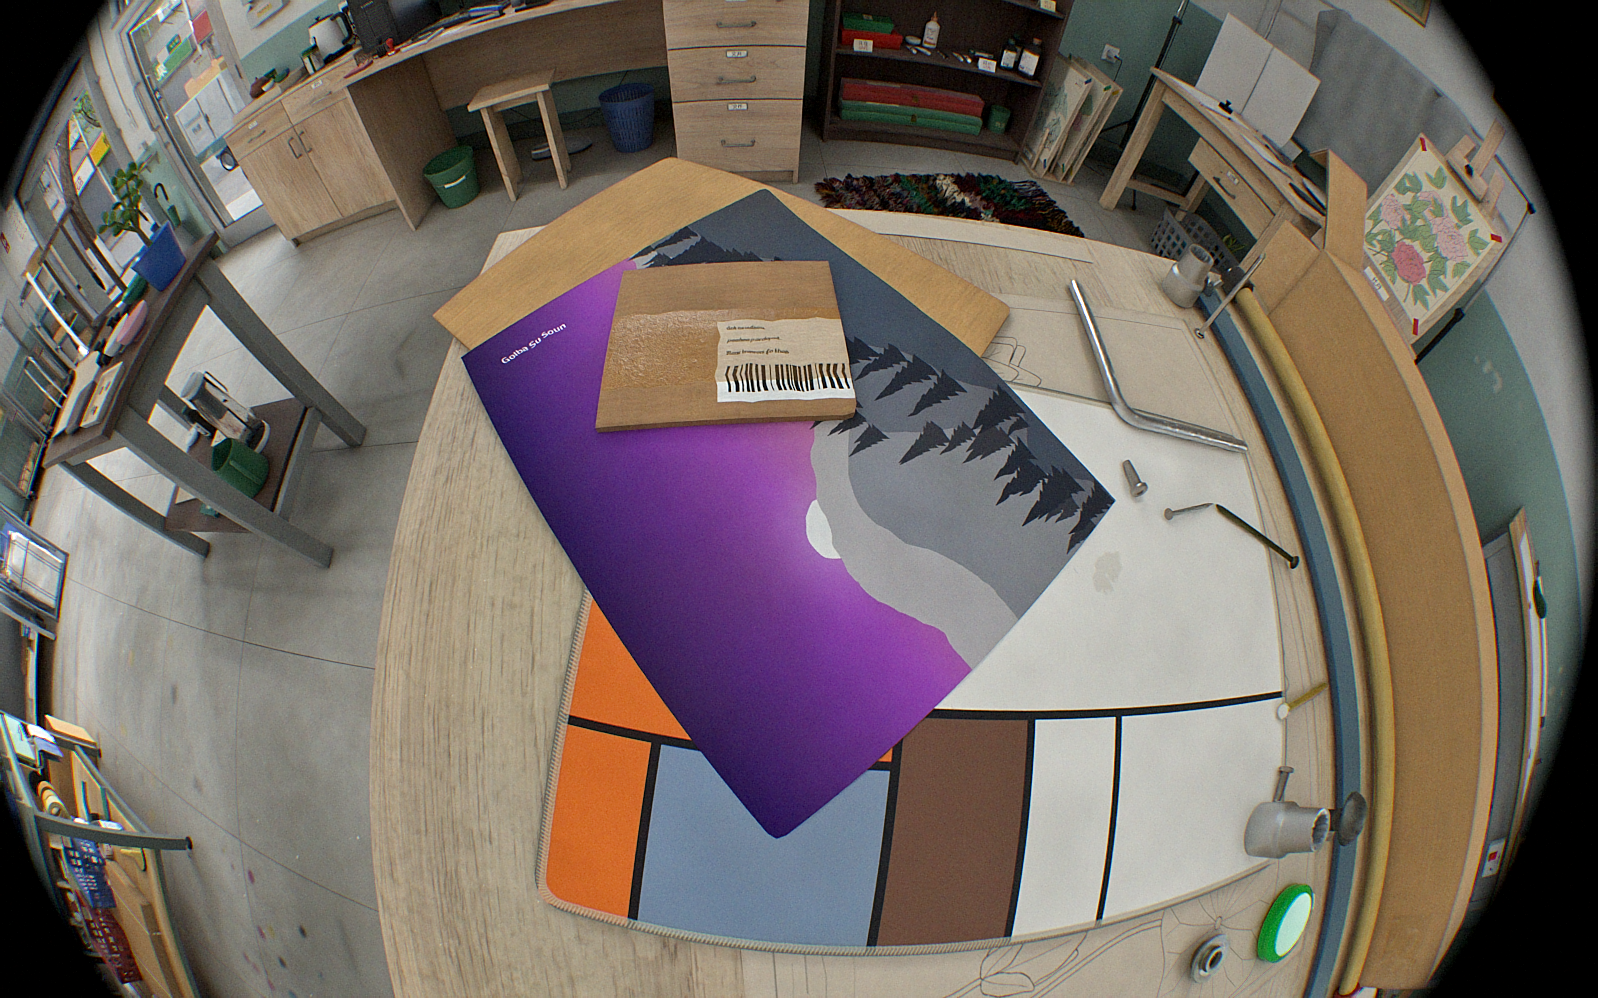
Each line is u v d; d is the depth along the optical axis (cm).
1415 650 14.0
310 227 155.0
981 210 159.9
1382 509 18.9
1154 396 25.1
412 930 12.7
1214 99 112.5
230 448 78.4
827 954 13.6
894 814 16.0
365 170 141.1
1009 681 18.1
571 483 21.0
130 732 62.9
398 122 127.4
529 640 18.8
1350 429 22.0
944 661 18.4
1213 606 19.3
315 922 58.8
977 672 18.3
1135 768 16.3
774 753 16.9
